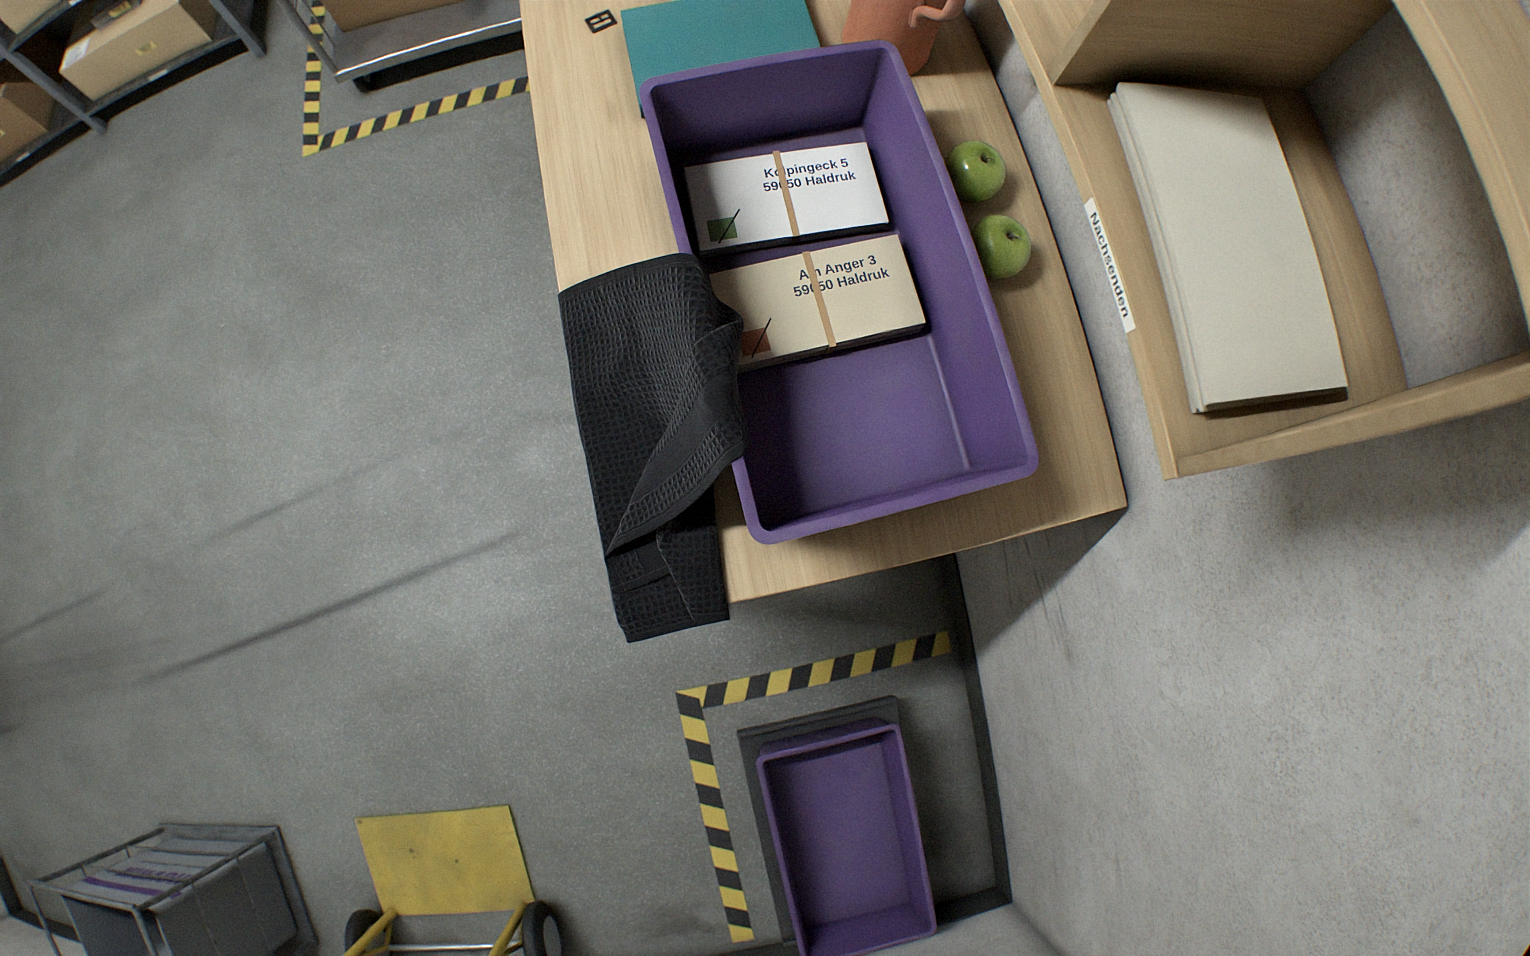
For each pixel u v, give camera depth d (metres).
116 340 1.736
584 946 1.532
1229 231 0.366
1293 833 0.528
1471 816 0.281
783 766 1.488
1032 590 1.177
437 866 1.550
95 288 1.760
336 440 1.696
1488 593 0.302
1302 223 0.368
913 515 0.816
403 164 1.795
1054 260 0.858
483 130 1.806
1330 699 0.489
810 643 1.635
